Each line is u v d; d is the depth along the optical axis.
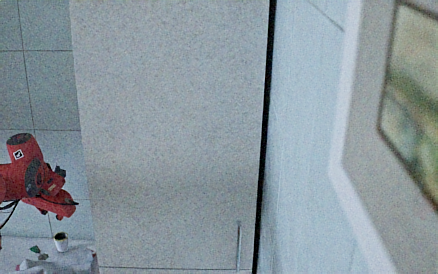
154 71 0.948
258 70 0.953
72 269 1.367
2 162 1.421
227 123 0.999
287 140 0.759
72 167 1.433
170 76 0.954
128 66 0.943
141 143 1.014
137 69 0.946
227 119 0.996
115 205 1.079
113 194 1.066
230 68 0.950
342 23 0.446
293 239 0.688
